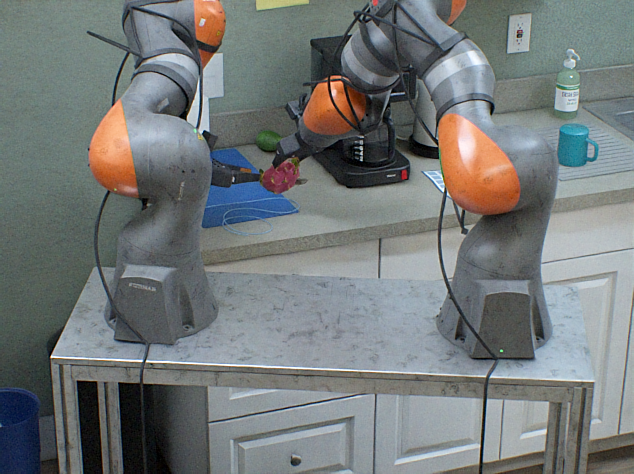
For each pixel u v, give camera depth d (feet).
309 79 13.379
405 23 9.649
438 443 13.021
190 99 9.987
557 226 12.510
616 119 14.165
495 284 9.520
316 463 12.635
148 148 9.405
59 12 12.314
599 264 12.837
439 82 9.595
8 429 12.547
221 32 10.522
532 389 9.441
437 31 9.621
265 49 13.106
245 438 12.296
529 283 9.620
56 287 13.332
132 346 9.743
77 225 13.157
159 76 9.849
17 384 13.593
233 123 13.217
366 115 10.850
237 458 12.350
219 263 11.501
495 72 14.039
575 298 10.418
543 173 9.354
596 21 14.205
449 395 9.508
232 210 11.996
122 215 13.273
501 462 13.792
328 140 11.023
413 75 12.244
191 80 9.989
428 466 13.084
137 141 9.421
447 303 9.896
